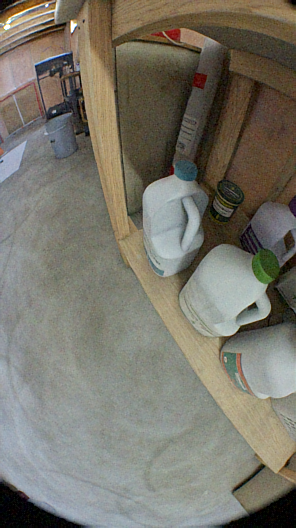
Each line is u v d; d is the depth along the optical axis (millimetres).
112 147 262
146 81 351
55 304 604
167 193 274
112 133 239
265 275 155
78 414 370
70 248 750
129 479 187
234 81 300
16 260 693
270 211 352
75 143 1232
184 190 261
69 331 554
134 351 539
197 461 251
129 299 643
